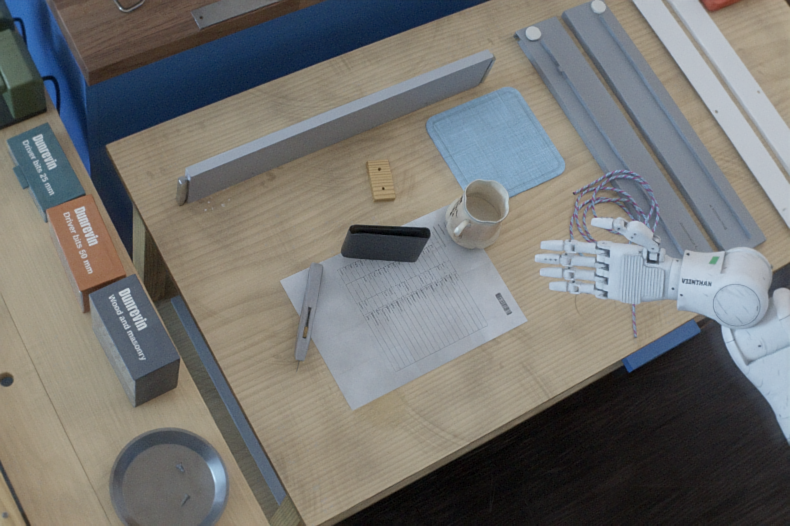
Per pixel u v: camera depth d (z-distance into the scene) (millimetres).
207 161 1527
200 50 1622
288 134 1569
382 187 1651
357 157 1675
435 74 1662
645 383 2503
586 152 1767
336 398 1521
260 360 1520
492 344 1602
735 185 1806
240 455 1985
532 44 1809
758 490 2457
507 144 1736
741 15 1961
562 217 1710
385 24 1863
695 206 1755
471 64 1683
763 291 1355
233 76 1747
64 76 1647
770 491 2463
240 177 1603
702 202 1759
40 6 1606
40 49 1745
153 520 1374
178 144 1621
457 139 1720
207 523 1373
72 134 1782
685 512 2400
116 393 1439
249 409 1490
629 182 1743
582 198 1731
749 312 1367
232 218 1593
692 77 1863
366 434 1510
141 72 1588
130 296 1364
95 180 1809
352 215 1635
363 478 1485
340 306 1575
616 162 1752
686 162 1783
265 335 1535
